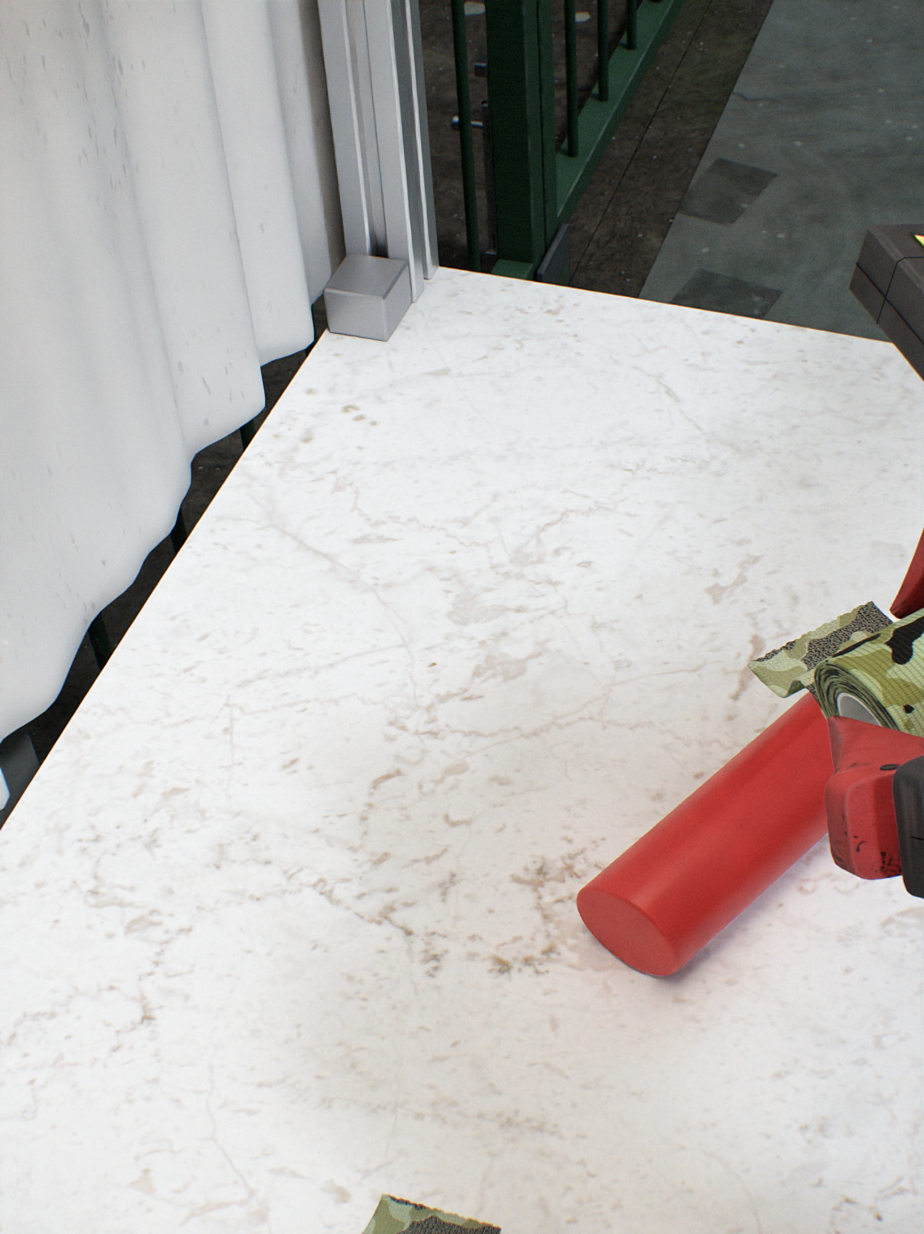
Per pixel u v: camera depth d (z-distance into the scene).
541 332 1.243
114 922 0.965
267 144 1.119
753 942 0.944
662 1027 0.915
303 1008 0.929
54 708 2.019
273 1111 0.893
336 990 0.935
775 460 1.160
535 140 2.194
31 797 1.018
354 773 1.021
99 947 0.956
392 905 0.966
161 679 1.067
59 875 0.985
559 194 2.394
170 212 1.056
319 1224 0.854
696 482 1.150
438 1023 0.921
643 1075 0.898
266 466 1.172
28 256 0.923
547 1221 0.851
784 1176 0.860
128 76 0.979
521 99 2.134
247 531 1.138
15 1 0.848
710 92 2.706
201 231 1.080
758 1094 0.889
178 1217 0.858
